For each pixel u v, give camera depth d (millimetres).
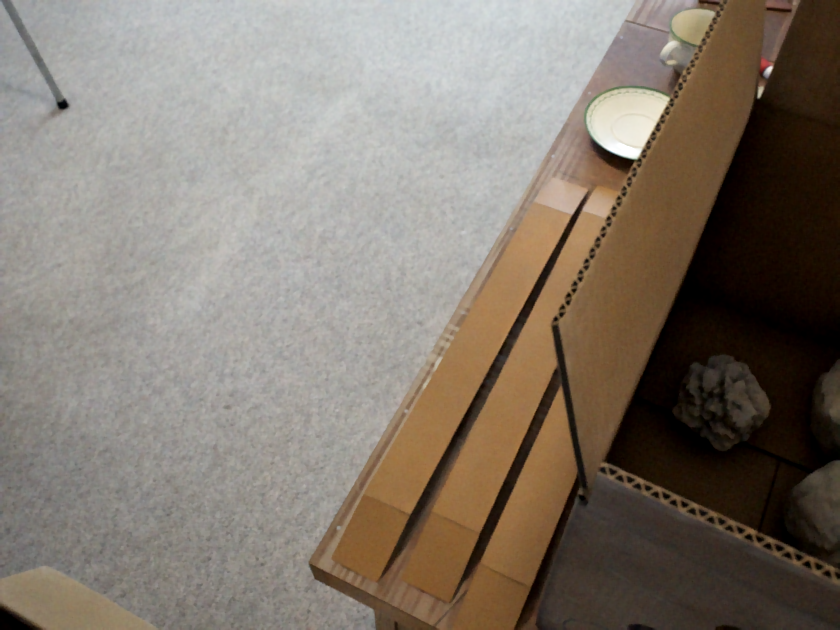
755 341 851
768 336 855
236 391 1685
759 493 761
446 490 753
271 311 1802
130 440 1620
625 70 1127
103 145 2107
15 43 2351
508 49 2335
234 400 1672
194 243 1916
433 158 2079
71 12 2437
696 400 759
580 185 1000
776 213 757
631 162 1023
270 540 1502
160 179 2036
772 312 852
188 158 2079
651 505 349
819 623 445
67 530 1513
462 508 743
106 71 2279
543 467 766
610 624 596
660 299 525
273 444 1615
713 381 757
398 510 742
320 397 1676
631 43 1162
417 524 751
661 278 515
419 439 783
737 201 767
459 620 698
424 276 1859
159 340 1758
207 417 1650
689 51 1072
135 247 1908
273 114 2176
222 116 2171
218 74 2271
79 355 1735
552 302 877
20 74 2271
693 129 501
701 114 510
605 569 528
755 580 414
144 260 1886
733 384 753
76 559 1482
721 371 766
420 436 785
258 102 2203
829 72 645
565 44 2349
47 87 2239
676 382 823
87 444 1615
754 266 817
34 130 2139
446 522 736
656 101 1068
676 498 331
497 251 940
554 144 1042
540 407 822
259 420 1646
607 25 2401
